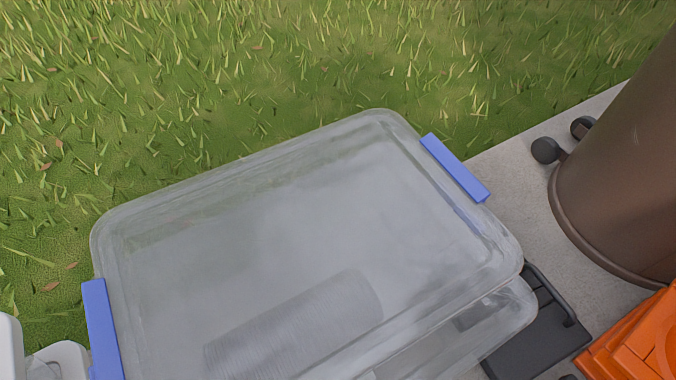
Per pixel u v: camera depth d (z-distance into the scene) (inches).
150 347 31.41
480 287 33.11
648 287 34.79
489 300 32.43
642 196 30.12
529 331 30.92
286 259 36.35
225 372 16.30
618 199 32.11
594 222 35.11
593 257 36.39
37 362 24.25
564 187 38.77
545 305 32.50
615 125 31.84
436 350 31.60
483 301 32.37
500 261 34.63
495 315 33.42
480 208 36.27
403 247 37.31
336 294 18.45
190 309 33.35
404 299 34.17
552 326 31.19
